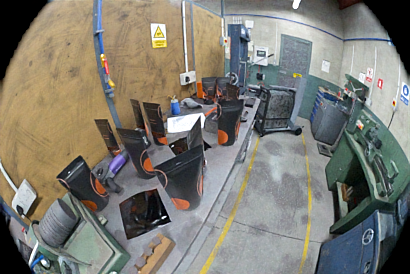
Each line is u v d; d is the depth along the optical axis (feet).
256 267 2.647
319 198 4.077
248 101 3.812
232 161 2.085
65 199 0.998
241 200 4.564
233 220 3.990
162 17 2.119
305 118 9.528
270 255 2.871
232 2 6.164
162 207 1.501
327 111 5.685
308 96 8.348
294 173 5.298
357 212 1.787
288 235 3.266
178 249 1.109
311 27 4.751
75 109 1.409
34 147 0.755
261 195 4.648
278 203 4.290
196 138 1.469
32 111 0.617
